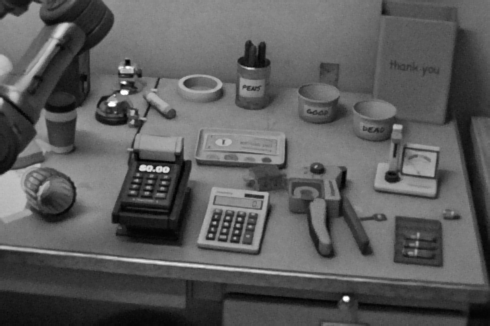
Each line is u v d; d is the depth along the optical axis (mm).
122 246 1768
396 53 2163
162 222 1739
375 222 1866
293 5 2287
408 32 2139
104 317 2716
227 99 2288
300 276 1722
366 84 2354
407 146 1984
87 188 1932
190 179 1976
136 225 1747
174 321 2700
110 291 1789
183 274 1742
